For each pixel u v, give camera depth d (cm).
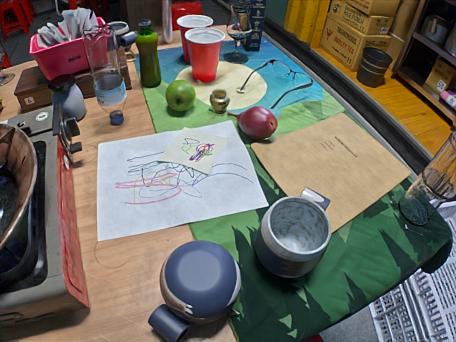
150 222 42.2
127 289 35.1
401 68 180.1
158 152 51.5
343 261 39.4
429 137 142.8
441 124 153.6
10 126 34.0
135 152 51.6
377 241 41.7
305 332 32.4
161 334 28.9
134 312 33.1
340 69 185.4
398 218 44.8
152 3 212.5
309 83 64.2
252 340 31.6
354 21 169.1
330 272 38.2
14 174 33.0
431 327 68.8
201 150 51.3
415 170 147.2
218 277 28.4
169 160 48.6
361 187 48.6
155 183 46.2
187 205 43.9
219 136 55.3
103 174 47.7
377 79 167.1
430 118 156.5
